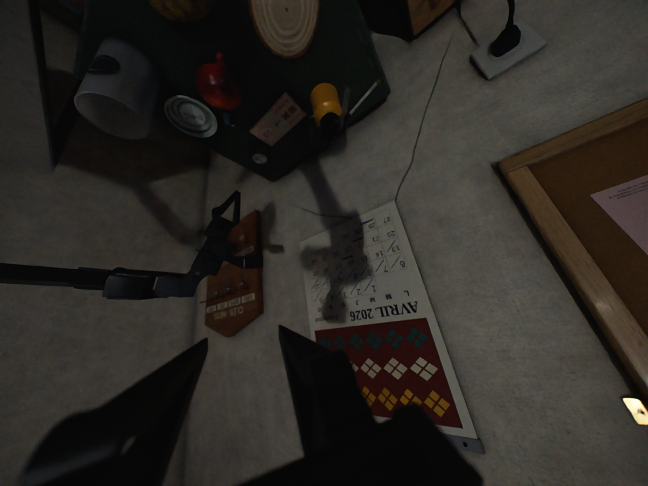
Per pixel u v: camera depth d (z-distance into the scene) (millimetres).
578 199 263
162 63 340
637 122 246
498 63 359
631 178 241
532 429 252
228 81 334
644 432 208
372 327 394
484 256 320
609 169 253
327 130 403
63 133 554
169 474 658
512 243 303
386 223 424
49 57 775
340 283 460
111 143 843
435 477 53
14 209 590
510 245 304
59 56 801
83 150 762
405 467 77
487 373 288
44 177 658
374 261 422
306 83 409
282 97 419
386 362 365
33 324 550
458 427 289
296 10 302
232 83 339
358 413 72
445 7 436
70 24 856
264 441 502
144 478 75
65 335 586
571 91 300
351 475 58
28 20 286
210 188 1091
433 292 351
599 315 229
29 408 505
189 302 875
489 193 334
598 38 295
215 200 1014
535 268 282
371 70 407
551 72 320
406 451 66
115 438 57
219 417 627
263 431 511
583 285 240
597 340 238
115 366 642
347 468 57
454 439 288
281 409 492
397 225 409
